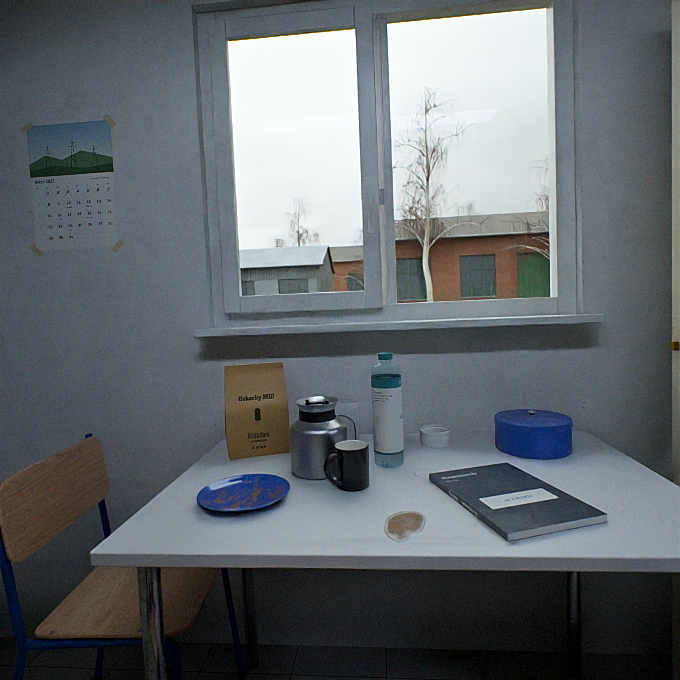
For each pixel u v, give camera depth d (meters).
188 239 1.493
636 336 1.386
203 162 1.501
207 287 1.496
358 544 0.774
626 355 1.392
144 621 0.837
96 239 1.519
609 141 1.360
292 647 1.532
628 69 1.344
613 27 1.341
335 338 1.468
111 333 1.535
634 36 1.338
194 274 1.498
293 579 1.529
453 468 1.116
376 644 1.516
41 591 1.615
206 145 1.507
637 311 1.381
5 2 1.501
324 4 1.447
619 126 1.356
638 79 1.343
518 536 0.769
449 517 0.859
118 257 1.517
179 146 1.477
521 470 1.044
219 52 1.456
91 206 1.514
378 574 1.502
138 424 1.546
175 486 1.074
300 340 1.479
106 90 1.488
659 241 1.364
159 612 0.847
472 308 1.462
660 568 0.699
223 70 1.458
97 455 1.350
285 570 1.529
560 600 1.453
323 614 1.527
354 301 1.464
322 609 1.526
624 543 0.743
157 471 1.549
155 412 1.538
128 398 1.543
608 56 1.347
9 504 1.000
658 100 1.342
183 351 1.516
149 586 0.833
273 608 1.541
